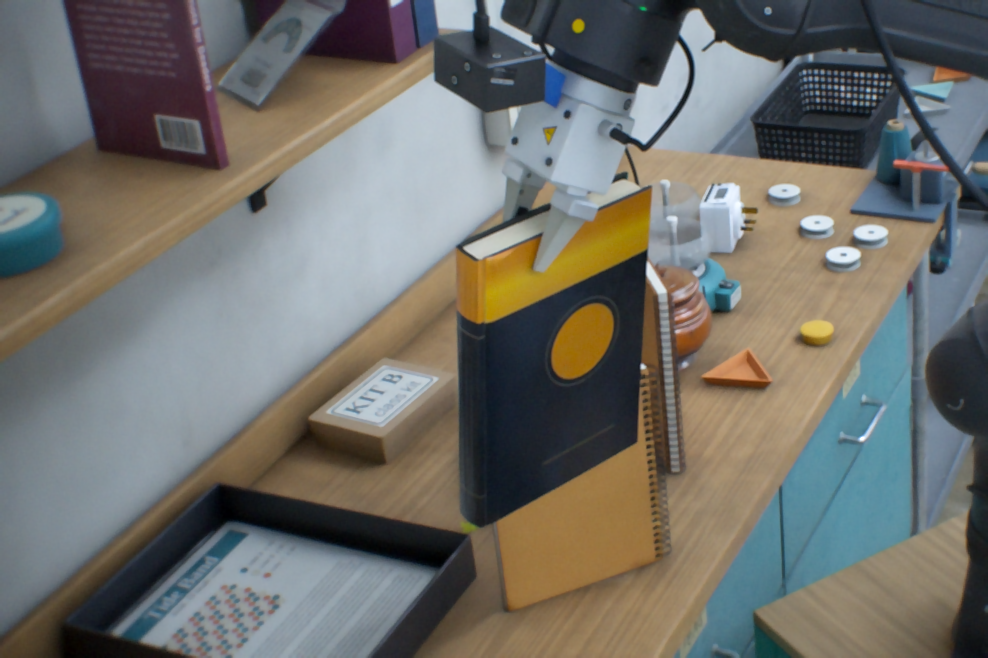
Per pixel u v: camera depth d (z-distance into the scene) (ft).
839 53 10.243
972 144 8.934
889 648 5.178
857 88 9.322
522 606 5.046
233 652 4.914
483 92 3.286
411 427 5.928
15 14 4.559
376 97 5.063
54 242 4.099
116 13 4.472
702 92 9.375
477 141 7.059
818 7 3.117
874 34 3.125
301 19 5.088
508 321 3.641
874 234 7.099
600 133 3.507
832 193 7.633
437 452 5.892
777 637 5.302
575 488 4.949
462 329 3.633
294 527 5.466
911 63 10.072
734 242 7.188
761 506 5.514
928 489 9.550
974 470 4.876
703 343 6.229
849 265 6.938
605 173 3.575
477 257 3.523
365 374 6.193
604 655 4.815
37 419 4.850
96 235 4.213
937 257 7.586
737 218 7.117
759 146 8.711
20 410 4.781
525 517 4.913
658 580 5.115
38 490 4.892
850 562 7.132
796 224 7.362
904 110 9.469
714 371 6.175
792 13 3.114
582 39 3.419
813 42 3.158
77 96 4.824
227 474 5.656
